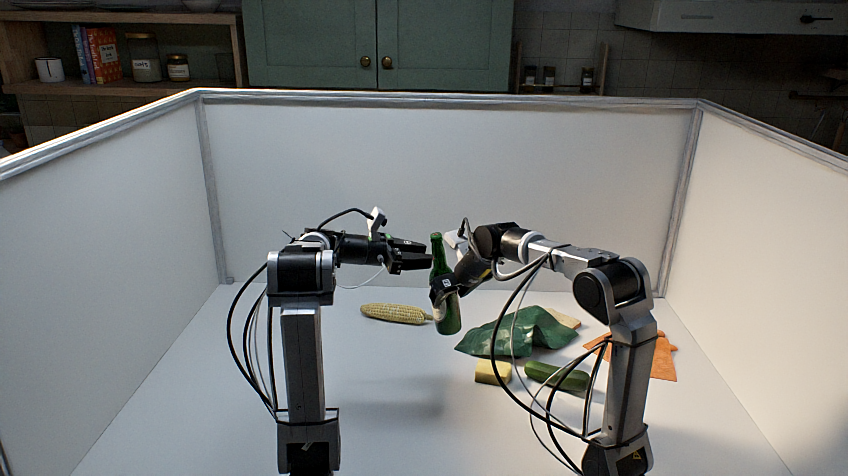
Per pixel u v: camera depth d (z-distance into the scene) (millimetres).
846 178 938
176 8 2124
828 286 974
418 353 1397
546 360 1378
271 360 884
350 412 1197
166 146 1358
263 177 1594
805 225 1039
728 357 1299
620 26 2078
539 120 1503
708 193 1418
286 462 858
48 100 2282
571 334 1462
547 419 841
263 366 1339
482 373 1280
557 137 1519
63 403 1008
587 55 2122
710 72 2125
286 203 1622
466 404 1226
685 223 1546
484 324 1518
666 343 1432
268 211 1634
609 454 831
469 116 1506
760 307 1176
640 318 784
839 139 2105
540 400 1241
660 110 1481
